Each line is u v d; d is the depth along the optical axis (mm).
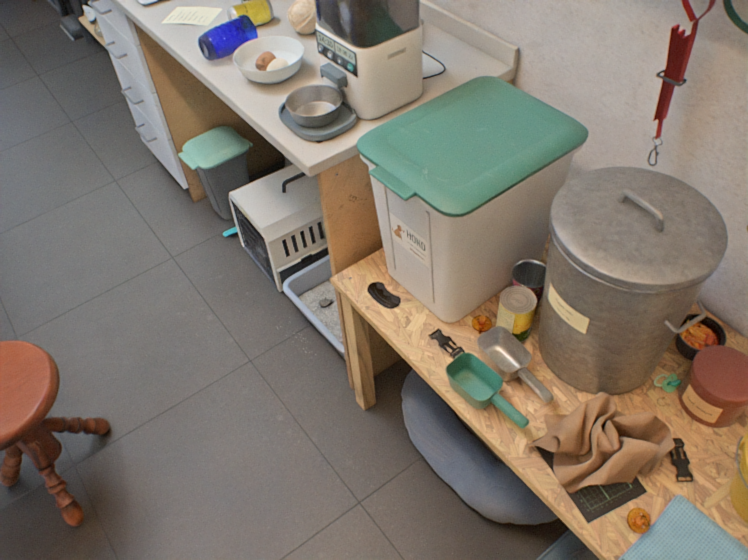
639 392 1286
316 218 2146
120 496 1787
